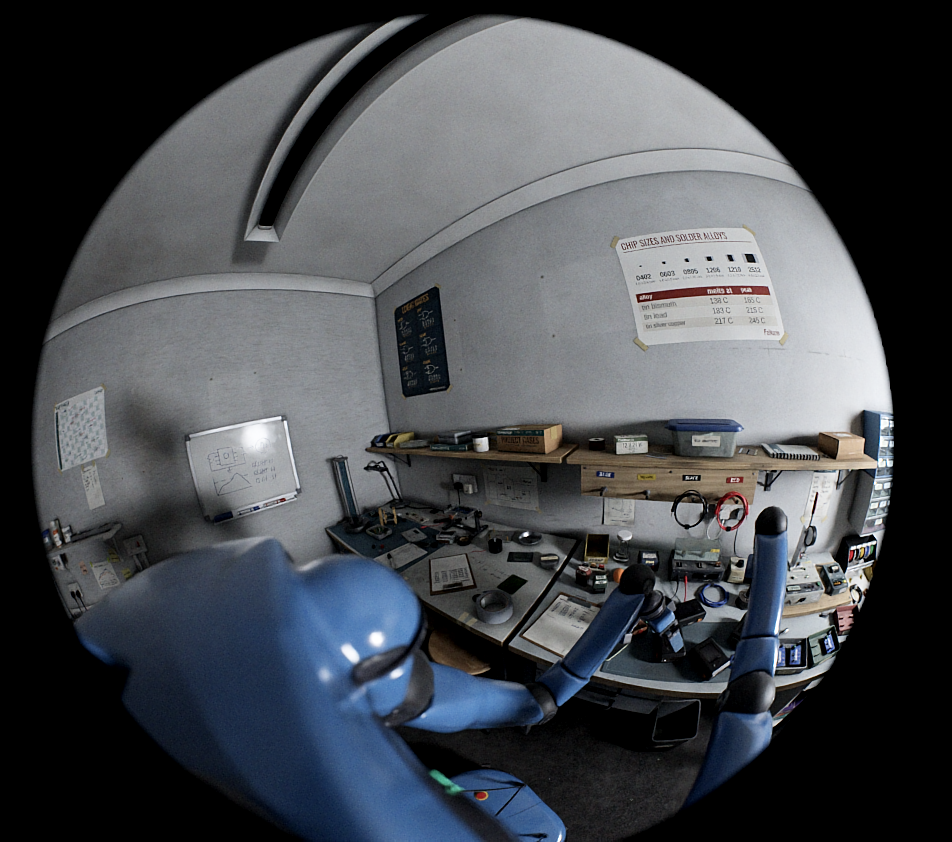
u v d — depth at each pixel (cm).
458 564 96.7
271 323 113.1
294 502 128.2
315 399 138.2
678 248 51.7
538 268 88.9
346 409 154.0
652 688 28.9
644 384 74.7
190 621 7.2
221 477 95.7
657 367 70.3
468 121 37.9
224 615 8.8
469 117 36.0
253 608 10.0
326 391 143.3
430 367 140.3
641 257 62.1
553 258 83.6
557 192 70.7
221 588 11.1
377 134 38.7
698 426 51.6
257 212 50.2
